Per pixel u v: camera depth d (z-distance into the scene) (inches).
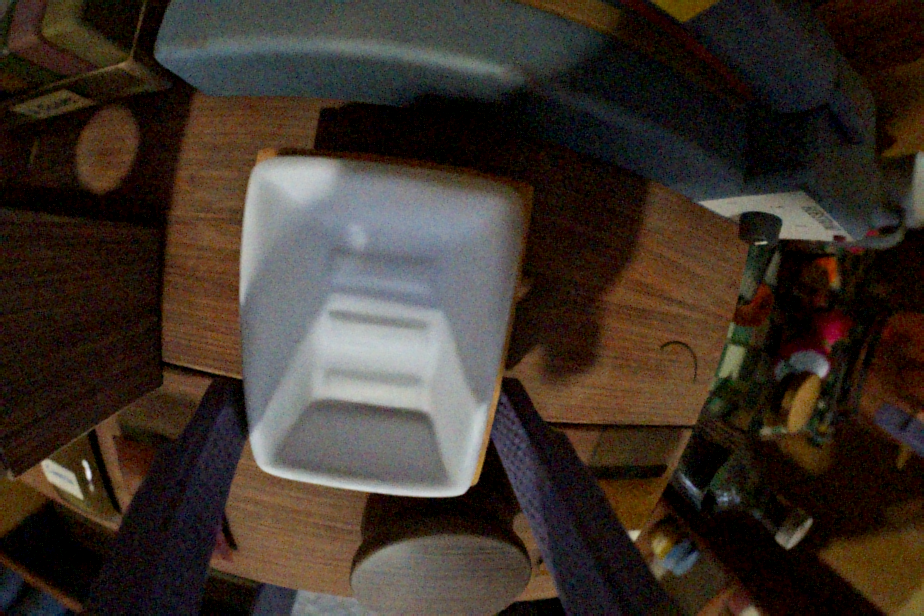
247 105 4.28
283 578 6.99
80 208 4.15
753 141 3.34
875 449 12.65
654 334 6.13
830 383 15.88
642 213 5.46
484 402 3.89
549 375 6.08
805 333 12.92
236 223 4.79
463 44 2.92
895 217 6.20
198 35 2.48
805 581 14.58
